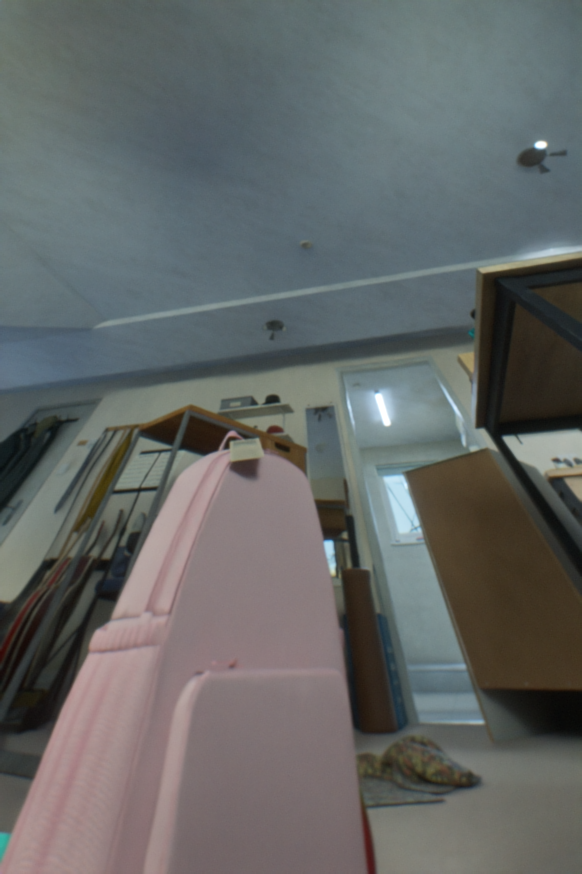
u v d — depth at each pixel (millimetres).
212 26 1515
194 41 1551
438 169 1964
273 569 349
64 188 2017
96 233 2228
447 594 1210
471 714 1446
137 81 1654
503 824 457
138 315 2749
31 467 2737
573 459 1948
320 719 263
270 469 448
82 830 193
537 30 1537
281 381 3110
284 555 367
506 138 1852
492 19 1509
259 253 2350
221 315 2634
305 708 263
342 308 2597
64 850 189
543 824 455
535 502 915
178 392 3268
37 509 2404
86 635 1688
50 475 2660
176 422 1590
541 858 376
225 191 2041
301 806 223
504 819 471
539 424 1124
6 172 1949
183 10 1477
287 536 386
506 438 2175
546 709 1085
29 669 1290
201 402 3072
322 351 3393
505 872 351
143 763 215
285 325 2720
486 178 2004
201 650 272
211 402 3045
